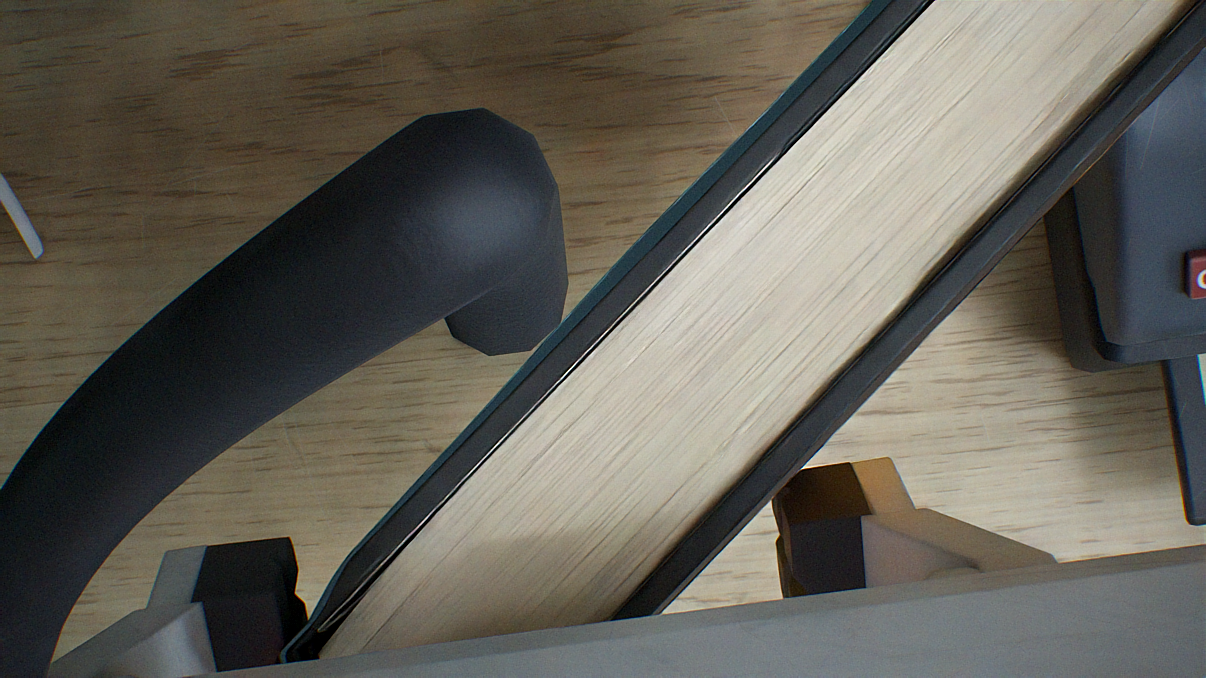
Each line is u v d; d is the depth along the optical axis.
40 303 0.590
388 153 0.059
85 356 0.588
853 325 0.222
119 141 0.591
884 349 0.219
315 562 0.582
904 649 0.174
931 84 0.226
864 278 0.223
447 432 0.582
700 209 0.220
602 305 0.218
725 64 0.583
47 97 0.593
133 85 0.591
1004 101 0.226
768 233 0.223
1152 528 0.570
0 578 0.089
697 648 0.178
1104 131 0.223
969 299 0.576
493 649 0.183
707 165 0.582
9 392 0.589
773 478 0.217
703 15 0.584
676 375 0.221
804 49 0.582
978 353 0.575
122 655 0.206
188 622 0.216
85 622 0.584
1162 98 0.459
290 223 0.063
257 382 0.067
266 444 0.584
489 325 0.078
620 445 0.220
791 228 0.223
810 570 0.221
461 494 0.218
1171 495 0.570
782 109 0.273
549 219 0.062
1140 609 0.176
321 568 0.581
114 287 0.589
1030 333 0.574
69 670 0.204
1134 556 0.186
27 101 0.593
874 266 0.223
